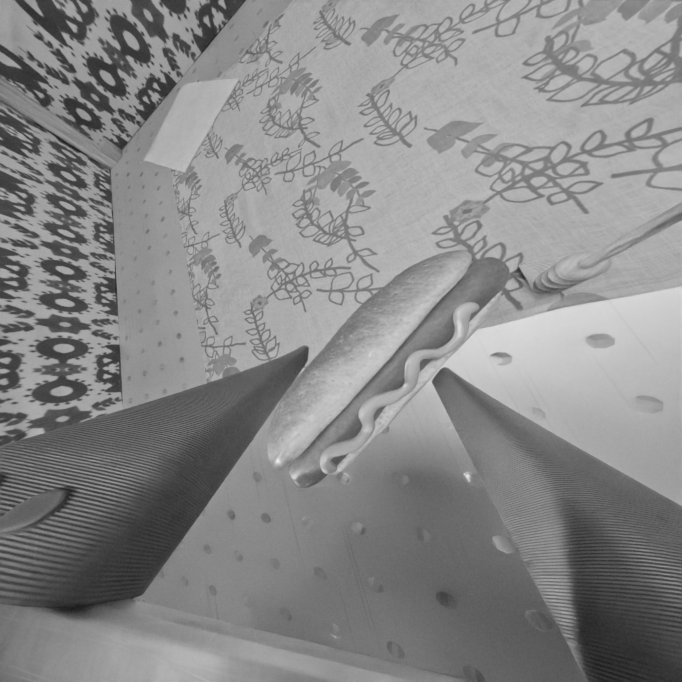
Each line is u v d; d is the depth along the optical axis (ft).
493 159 0.441
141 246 1.089
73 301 0.980
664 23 0.355
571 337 0.362
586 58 0.394
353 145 0.595
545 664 0.331
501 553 0.368
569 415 0.352
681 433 0.301
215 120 0.920
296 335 0.603
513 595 0.356
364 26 0.627
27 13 0.866
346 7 0.667
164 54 1.031
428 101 0.516
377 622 0.437
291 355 0.239
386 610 0.432
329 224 0.599
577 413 0.348
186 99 1.054
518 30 0.449
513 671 0.345
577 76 0.397
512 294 0.396
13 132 1.023
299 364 0.258
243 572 0.592
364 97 0.597
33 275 0.905
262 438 0.617
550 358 0.370
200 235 0.867
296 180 0.673
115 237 1.246
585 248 0.363
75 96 1.109
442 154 0.485
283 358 0.226
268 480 0.591
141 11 0.909
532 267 0.373
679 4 0.350
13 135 1.018
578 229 0.371
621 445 0.324
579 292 0.359
